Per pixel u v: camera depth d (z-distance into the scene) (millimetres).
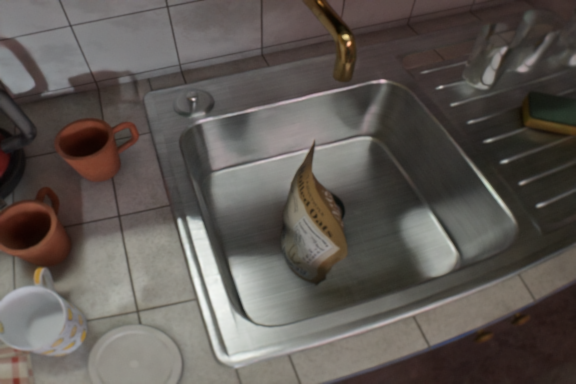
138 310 499
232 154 811
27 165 685
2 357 450
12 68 726
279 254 698
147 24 721
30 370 442
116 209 613
